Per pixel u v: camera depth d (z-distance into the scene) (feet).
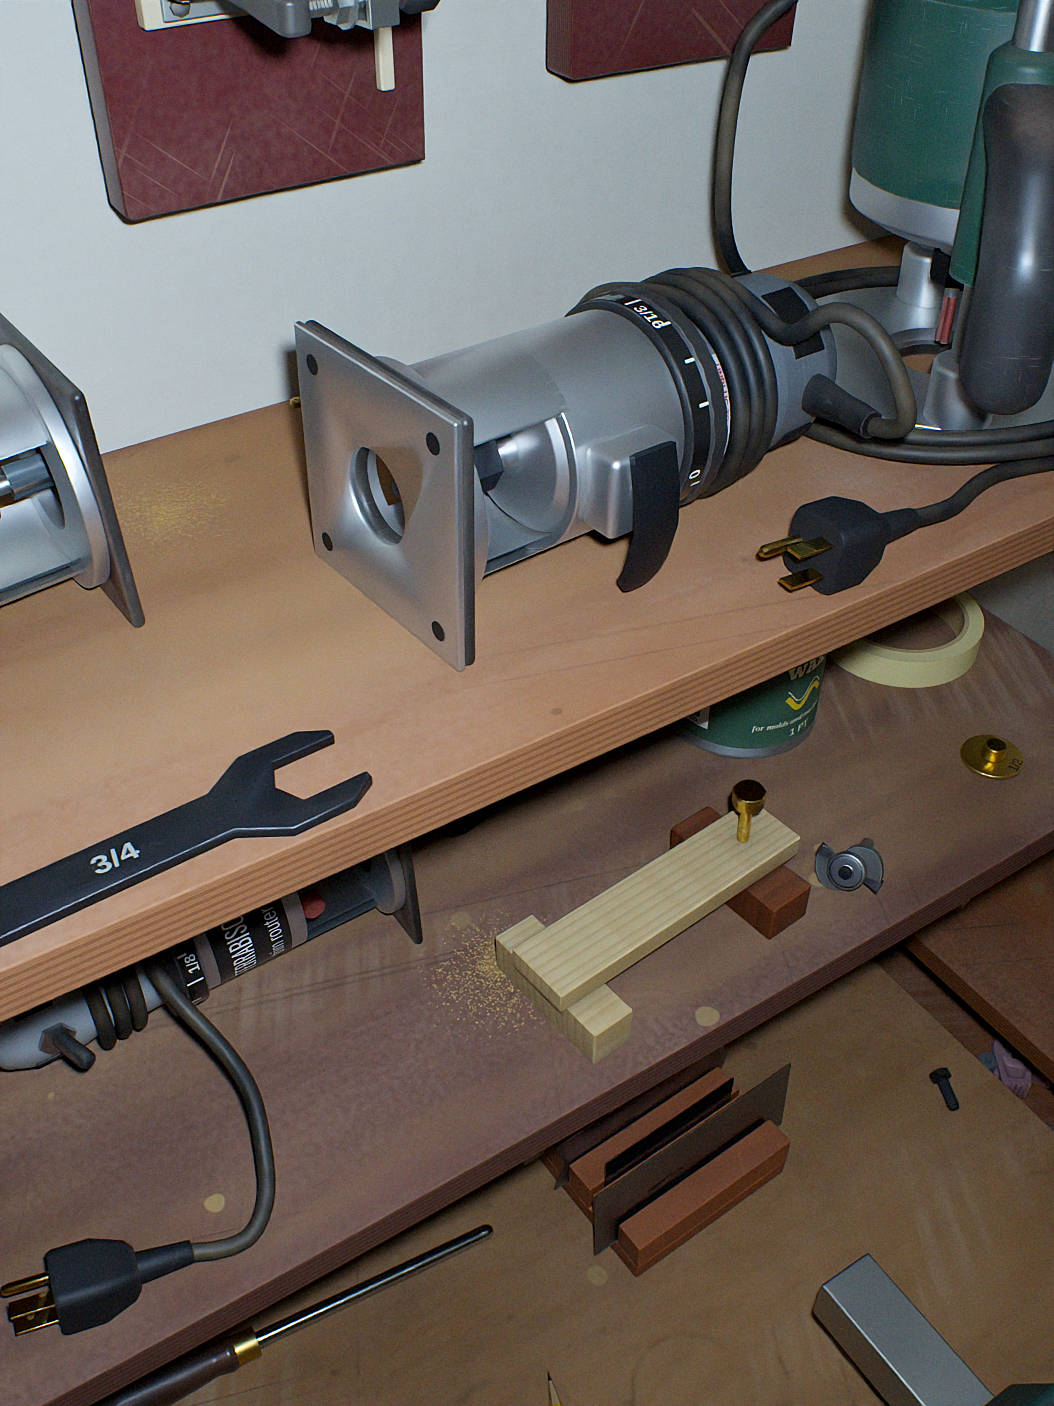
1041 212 1.379
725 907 2.096
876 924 2.067
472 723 1.345
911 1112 2.784
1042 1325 2.424
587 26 1.699
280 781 1.281
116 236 1.633
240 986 1.981
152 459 1.762
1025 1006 2.992
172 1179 1.735
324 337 1.365
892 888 2.124
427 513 1.325
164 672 1.411
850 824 2.236
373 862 1.978
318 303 1.841
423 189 1.831
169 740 1.327
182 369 1.783
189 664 1.422
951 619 2.652
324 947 2.038
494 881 2.142
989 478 1.672
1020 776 2.323
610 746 1.397
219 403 1.843
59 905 1.142
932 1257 2.533
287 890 1.244
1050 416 1.764
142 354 1.739
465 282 1.955
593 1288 2.495
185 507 1.668
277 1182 1.732
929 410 1.744
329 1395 2.341
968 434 1.691
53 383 1.307
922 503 1.666
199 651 1.439
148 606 1.504
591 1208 2.575
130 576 1.424
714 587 1.526
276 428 1.825
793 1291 2.486
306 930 1.912
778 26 1.863
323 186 1.747
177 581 1.542
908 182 1.644
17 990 1.125
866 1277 2.213
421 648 1.441
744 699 2.273
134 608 1.449
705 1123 2.492
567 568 1.557
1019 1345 2.396
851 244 2.354
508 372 1.380
